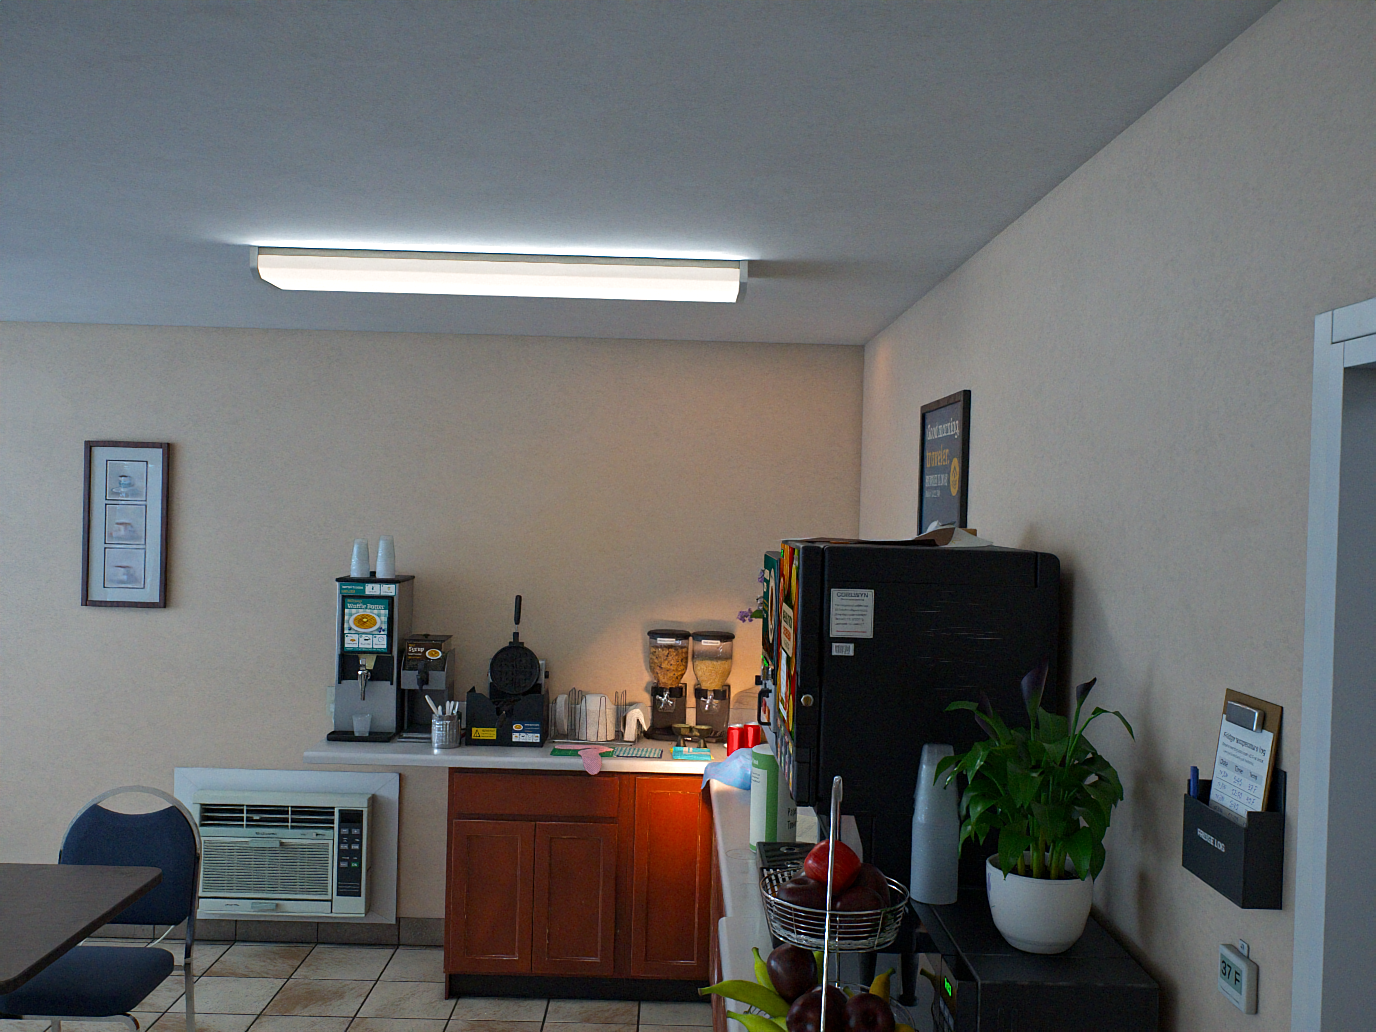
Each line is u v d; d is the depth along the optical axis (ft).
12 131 7.645
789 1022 6.256
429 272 11.037
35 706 16.637
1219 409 5.682
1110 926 6.887
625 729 15.730
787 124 7.075
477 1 5.439
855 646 7.612
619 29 5.717
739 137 7.352
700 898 14.794
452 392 16.614
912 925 7.017
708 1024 14.433
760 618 15.882
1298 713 4.893
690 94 6.601
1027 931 6.222
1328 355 4.666
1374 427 4.553
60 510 16.605
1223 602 5.586
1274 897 4.979
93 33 5.951
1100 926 6.749
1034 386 8.643
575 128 7.263
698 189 8.599
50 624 16.624
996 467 9.608
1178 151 6.236
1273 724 5.053
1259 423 5.288
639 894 14.789
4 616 16.619
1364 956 4.578
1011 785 6.025
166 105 7.040
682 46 5.909
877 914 6.317
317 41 5.975
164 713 16.648
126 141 7.797
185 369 16.590
